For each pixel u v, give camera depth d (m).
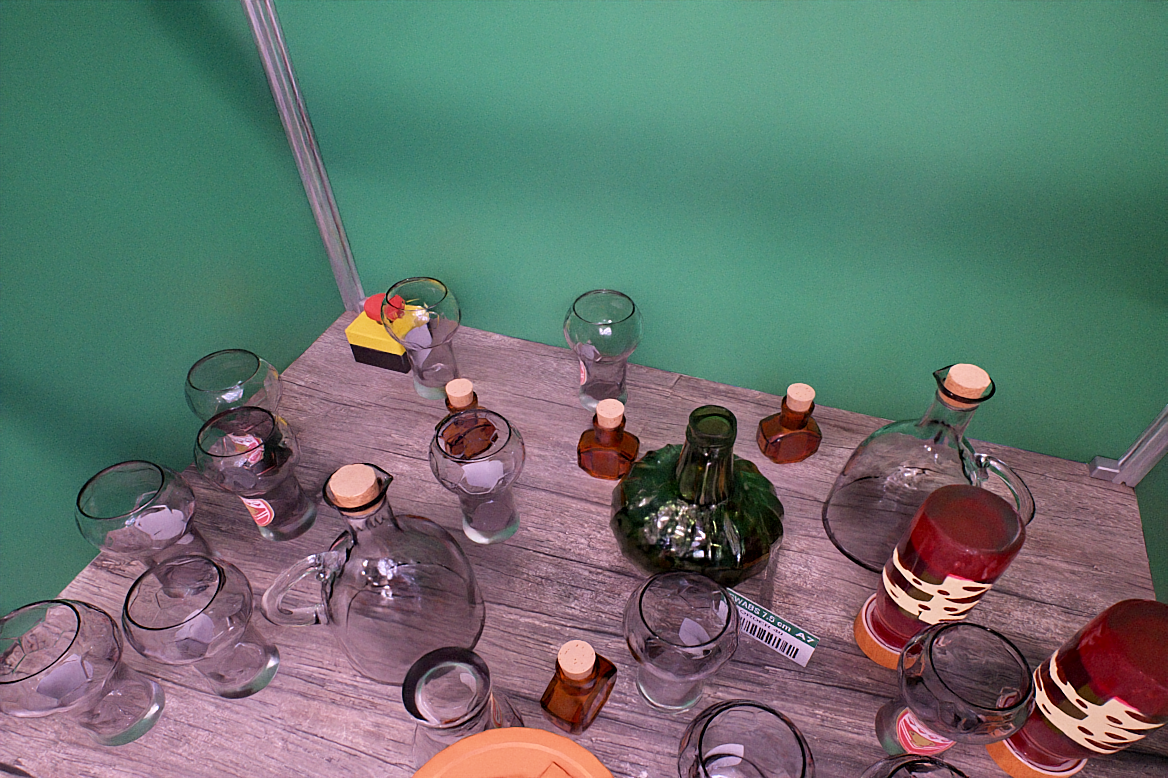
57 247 0.560
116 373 0.639
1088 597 0.643
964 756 0.547
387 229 0.832
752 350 0.787
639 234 0.725
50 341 0.575
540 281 0.814
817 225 0.655
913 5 0.510
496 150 0.708
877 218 0.632
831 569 0.663
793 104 0.585
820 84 0.568
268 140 0.734
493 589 0.648
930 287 0.664
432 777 0.366
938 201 0.604
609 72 0.615
